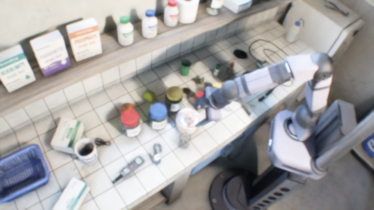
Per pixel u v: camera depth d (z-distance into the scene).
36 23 0.779
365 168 2.084
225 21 1.159
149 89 1.288
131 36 0.940
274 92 1.385
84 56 0.883
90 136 1.077
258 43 1.664
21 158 0.960
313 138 1.003
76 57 0.863
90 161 0.959
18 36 0.764
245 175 1.794
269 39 1.716
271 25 1.845
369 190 1.937
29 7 0.722
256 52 1.596
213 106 0.869
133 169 0.986
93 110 1.165
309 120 0.893
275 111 1.981
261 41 1.685
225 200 1.701
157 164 1.028
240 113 1.259
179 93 1.147
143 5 1.037
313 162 0.919
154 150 1.063
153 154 1.063
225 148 1.444
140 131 1.126
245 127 1.219
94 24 0.814
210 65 1.459
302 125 0.922
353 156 2.160
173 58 1.447
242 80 0.759
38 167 0.949
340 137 0.834
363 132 0.676
